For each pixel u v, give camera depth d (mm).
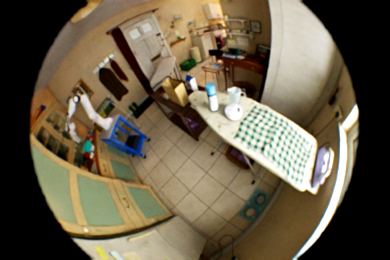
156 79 1500
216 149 1445
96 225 198
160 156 1651
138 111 2514
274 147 451
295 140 415
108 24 784
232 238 720
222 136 590
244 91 1797
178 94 899
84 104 726
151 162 1636
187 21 2037
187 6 1607
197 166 1410
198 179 1309
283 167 383
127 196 760
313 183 236
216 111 687
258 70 1134
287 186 713
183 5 1520
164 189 1339
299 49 382
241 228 776
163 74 1545
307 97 650
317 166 263
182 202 1182
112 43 1199
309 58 343
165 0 1126
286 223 304
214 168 1331
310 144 354
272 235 319
